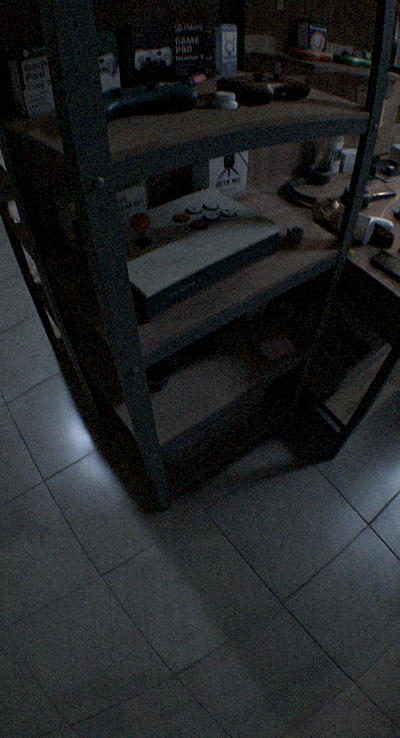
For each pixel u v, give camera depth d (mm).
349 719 776
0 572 1111
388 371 887
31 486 1299
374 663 888
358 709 794
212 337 992
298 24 615
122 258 444
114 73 495
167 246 636
